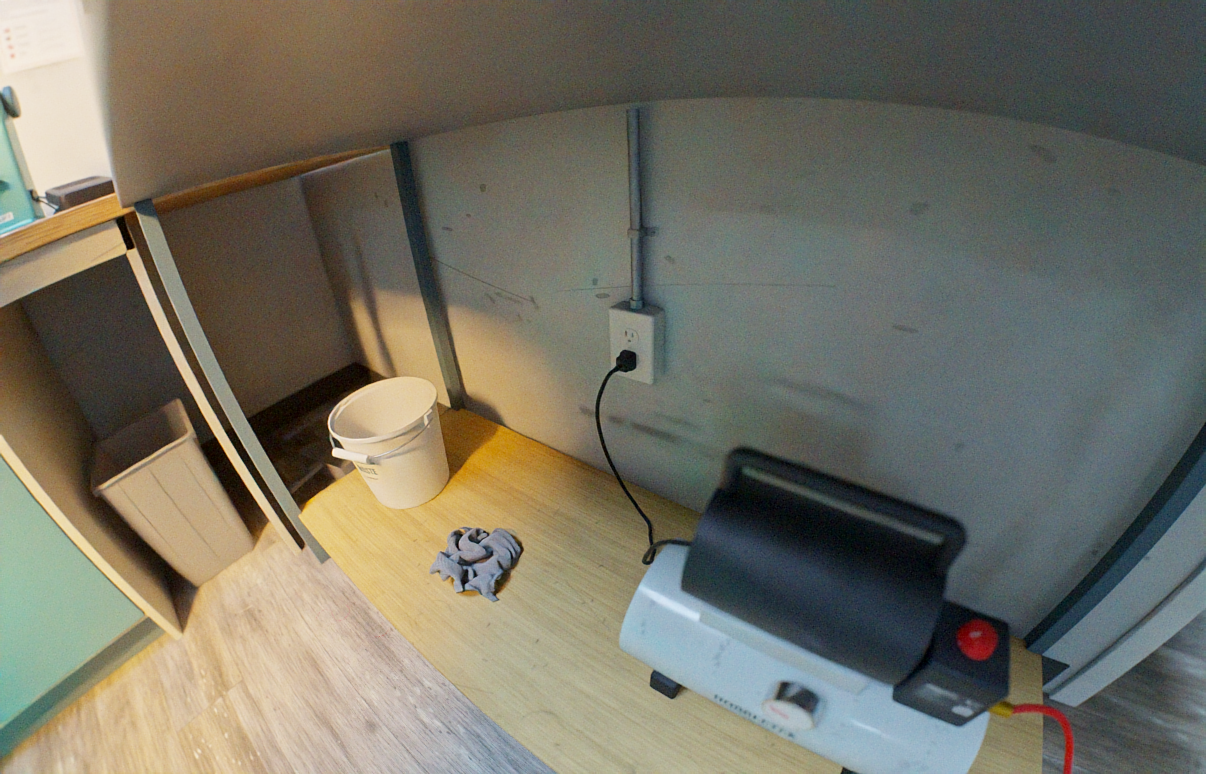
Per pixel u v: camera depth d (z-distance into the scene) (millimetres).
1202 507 286
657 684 522
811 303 535
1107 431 351
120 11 53
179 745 532
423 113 411
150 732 538
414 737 612
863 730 332
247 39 99
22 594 438
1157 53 67
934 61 169
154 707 581
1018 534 476
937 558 275
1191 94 81
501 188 752
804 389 601
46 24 474
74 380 830
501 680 562
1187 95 84
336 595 855
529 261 803
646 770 451
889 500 285
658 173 569
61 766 426
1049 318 356
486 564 707
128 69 82
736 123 473
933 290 431
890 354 499
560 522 817
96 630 562
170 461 733
